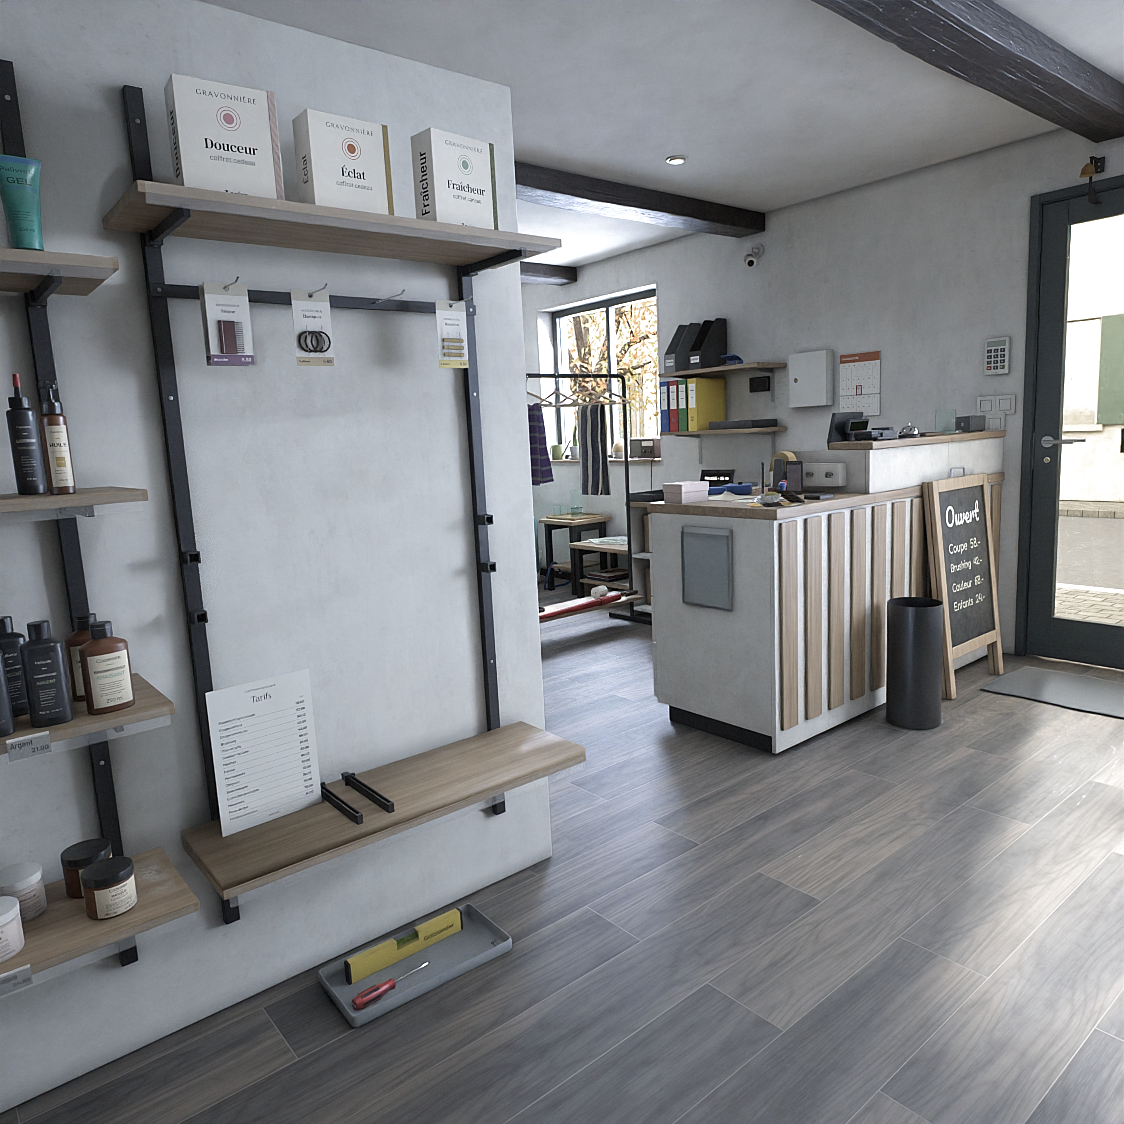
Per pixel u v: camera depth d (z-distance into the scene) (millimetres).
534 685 2237
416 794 1770
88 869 1406
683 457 5526
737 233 4817
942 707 3359
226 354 1559
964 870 2160
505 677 2171
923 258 4114
